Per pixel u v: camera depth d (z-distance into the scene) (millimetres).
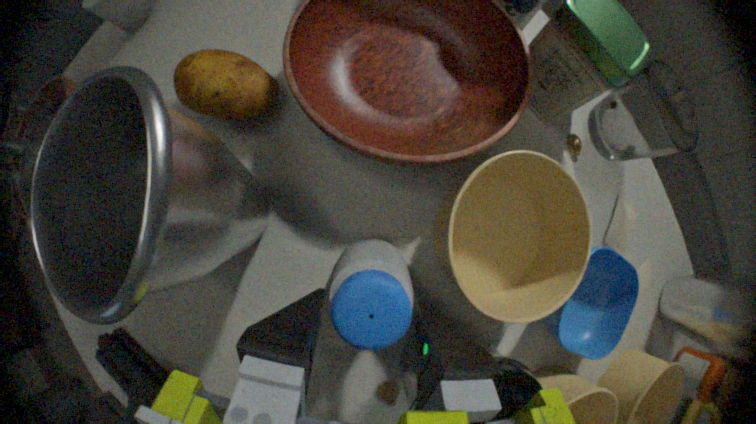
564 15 131
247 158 232
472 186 224
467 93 224
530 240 223
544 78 193
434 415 71
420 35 229
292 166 232
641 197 235
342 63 225
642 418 183
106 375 219
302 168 232
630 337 228
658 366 168
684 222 997
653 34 731
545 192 198
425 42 229
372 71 227
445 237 179
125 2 187
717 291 141
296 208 231
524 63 184
